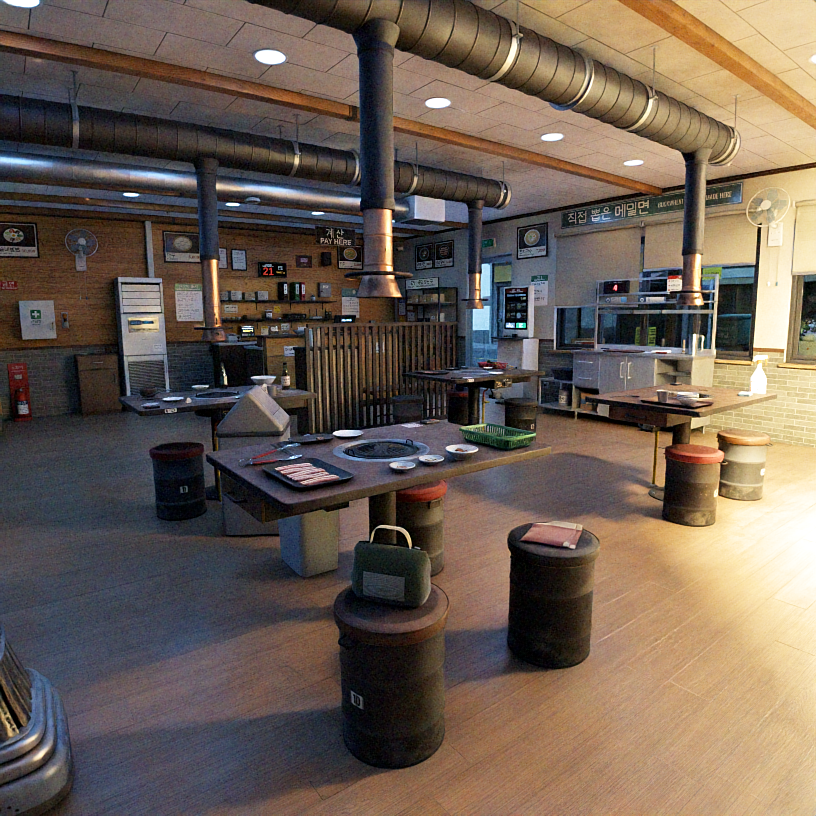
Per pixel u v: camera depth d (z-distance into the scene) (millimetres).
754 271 5552
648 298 6172
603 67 2656
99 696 1800
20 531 3248
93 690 1830
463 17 2092
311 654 2063
